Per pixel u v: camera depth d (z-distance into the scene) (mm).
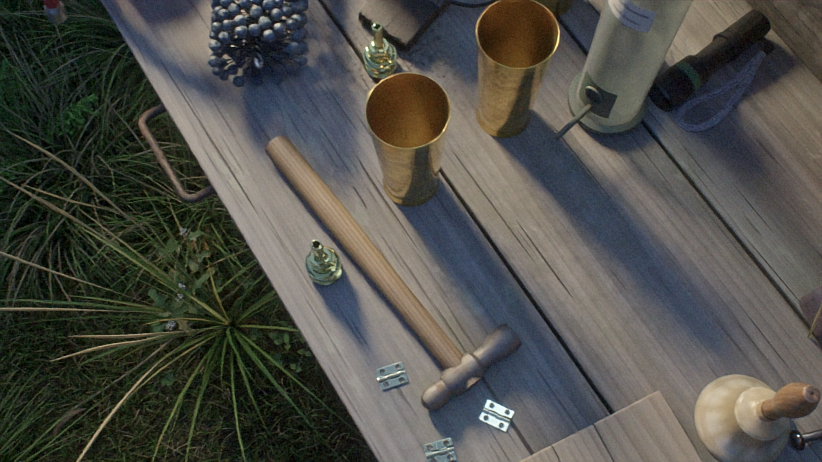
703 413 788
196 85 923
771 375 808
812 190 870
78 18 1687
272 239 862
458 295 839
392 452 789
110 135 1733
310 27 945
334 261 821
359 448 1589
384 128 815
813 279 839
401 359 819
